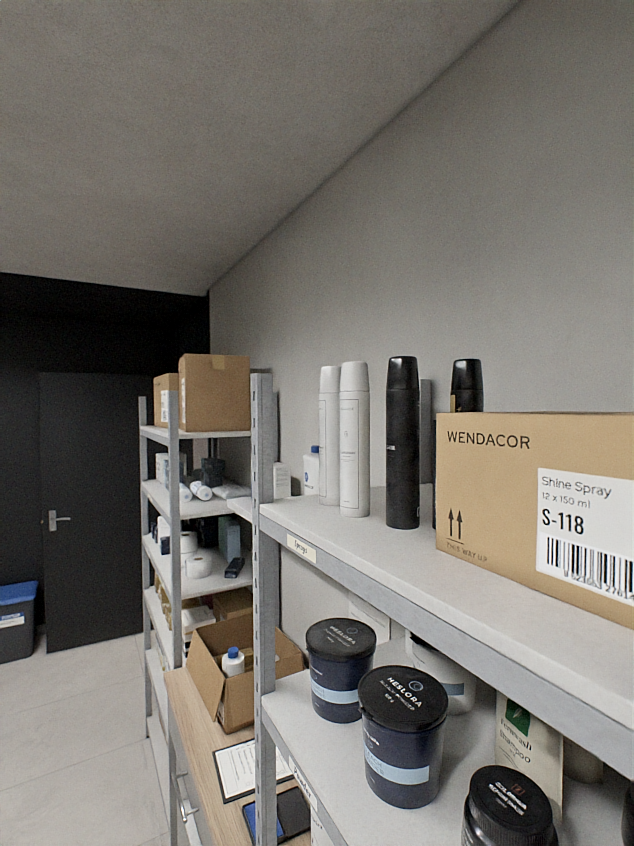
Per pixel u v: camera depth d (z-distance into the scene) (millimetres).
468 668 358
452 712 733
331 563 552
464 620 362
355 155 1239
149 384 3425
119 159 1262
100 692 2735
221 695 1268
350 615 1308
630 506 332
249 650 1545
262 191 1454
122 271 2297
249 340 2042
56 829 1846
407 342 1061
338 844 552
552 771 548
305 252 1523
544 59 737
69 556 3202
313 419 1498
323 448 760
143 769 2150
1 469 3288
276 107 1047
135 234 1809
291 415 1653
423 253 1005
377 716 564
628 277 632
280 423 1746
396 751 557
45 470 3115
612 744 261
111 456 3313
